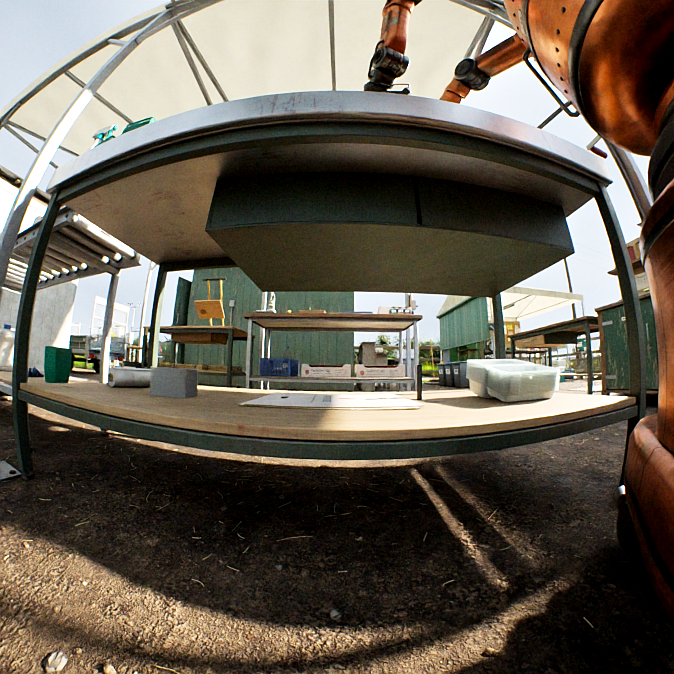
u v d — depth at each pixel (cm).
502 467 75.4
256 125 41.1
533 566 26.7
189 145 41.4
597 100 14.9
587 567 20.7
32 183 34.6
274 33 88.7
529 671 8.9
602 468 53.2
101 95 92.7
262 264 77.2
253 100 39.8
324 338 427.8
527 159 41.4
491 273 78.3
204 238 87.2
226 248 65.0
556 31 11.4
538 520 40.0
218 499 56.6
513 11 15.7
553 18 10.3
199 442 34.0
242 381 418.5
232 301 430.9
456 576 29.8
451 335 663.2
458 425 35.1
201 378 418.4
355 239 62.1
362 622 22.3
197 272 442.9
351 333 429.0
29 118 69.7
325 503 60.3
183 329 232.8
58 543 20.2
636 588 11.4
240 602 24.4
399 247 65.5
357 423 38.9
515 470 70.8
